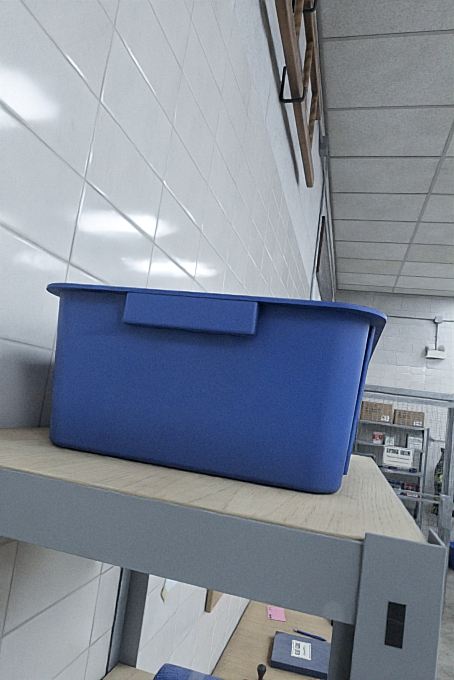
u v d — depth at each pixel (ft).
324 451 1.091
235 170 4.001
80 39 1.771
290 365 1.124
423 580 0.707
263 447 1.124
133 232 2.344
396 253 18.343
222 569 0.793
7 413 1.595
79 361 1.275
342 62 8.796
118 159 2.131
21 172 1.543
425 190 13.153
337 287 24.296
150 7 2.270
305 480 1.091
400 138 10.910
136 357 1.231
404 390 16.075
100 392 1.250
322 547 0.759
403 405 22.996
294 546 0.770
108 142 2.035
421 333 23.312
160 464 1.195
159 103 2.487
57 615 2.011
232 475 1.141
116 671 2.528
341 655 2.347
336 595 0.742
